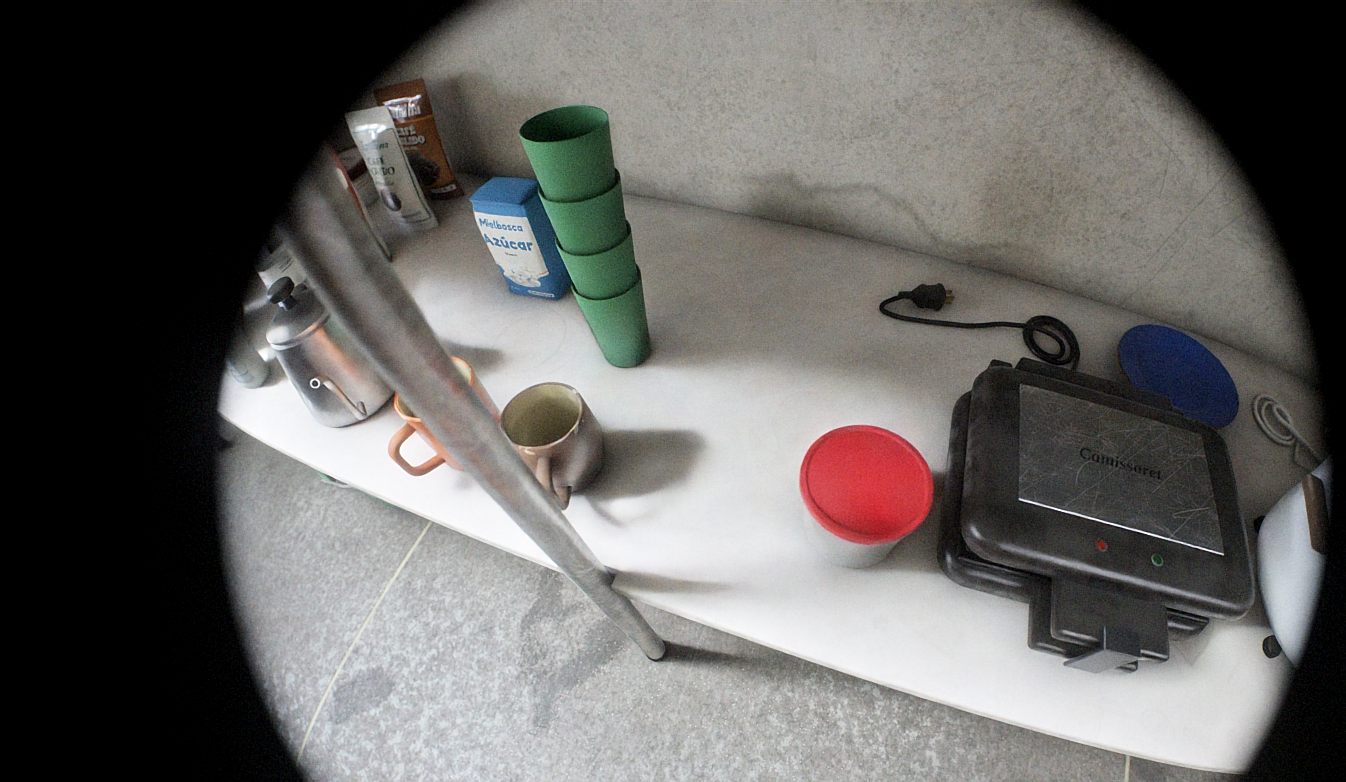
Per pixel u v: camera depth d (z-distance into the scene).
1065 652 0.383
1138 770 0.641
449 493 0.493
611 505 0.491
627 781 0.635
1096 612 0.359
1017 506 0.383
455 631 0.730
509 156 0.796
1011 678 0.412
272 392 0.564
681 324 0.630
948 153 0.597
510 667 0.707
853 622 0.436
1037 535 0.371
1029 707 0.399
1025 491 0.389
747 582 0.453
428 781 0.616
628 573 0.455
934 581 0.458
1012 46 0.471
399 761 0.625
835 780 0.643
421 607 0.746
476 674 0.698
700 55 0.584
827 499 0.400
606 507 0.490
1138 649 0.337
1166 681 0.408
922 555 0.471
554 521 0.330
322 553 0.785
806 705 0.694
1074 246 0.636
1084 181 0.563
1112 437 0.421
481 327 0.623
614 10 0.556
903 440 0.431
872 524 0.389
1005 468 0.402
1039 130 0.536
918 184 0.644
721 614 0.437
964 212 0.654
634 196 0.792
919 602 0.447
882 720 0.685
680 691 0.699
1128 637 0.342
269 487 0.849
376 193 0.804
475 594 0.762
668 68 0.609
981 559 0.417
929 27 0.485
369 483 0.496
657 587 0.449
